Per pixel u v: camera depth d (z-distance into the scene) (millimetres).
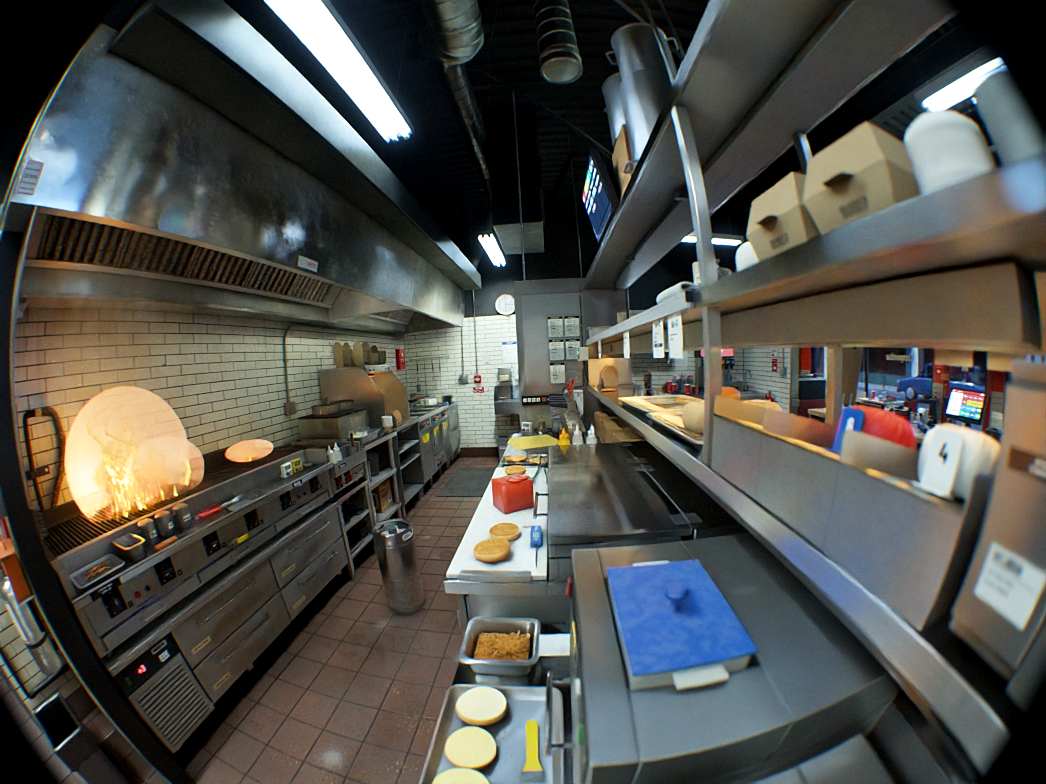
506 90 2467
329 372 3177
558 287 2611
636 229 1250
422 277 3152
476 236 4435
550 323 2619
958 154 64
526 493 1236
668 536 795
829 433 392
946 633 94
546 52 1397
